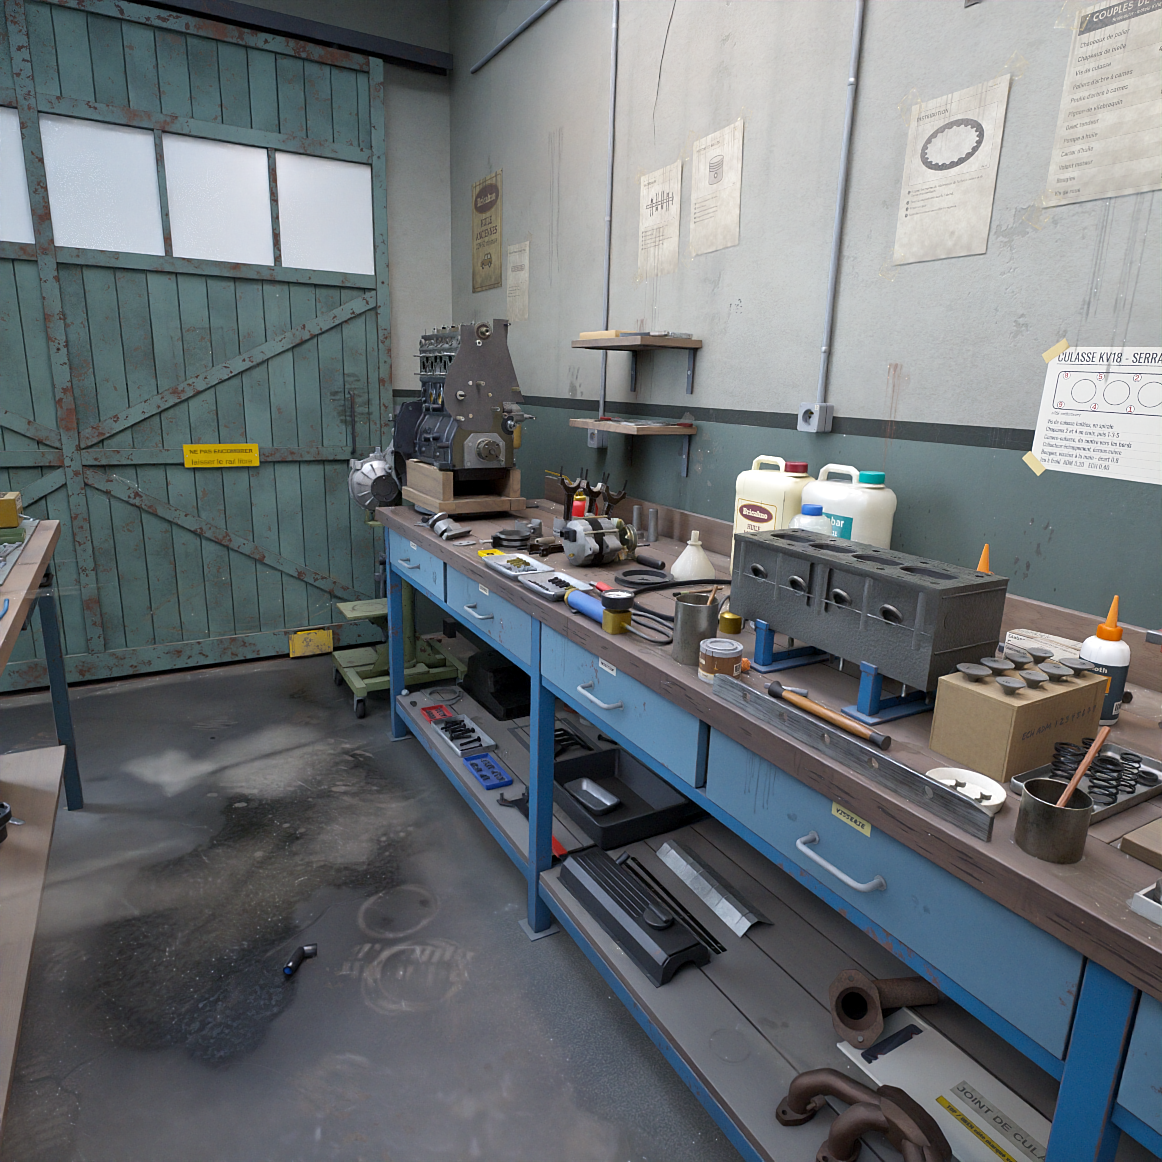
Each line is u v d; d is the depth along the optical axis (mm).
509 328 3292
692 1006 1495
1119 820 864
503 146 3176
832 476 1828
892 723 1099
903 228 1600
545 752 1821
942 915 882
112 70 2935
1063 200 1326
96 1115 1432
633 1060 1582
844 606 1133
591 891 1756
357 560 3813
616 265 2539
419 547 2461
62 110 2873
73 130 2926
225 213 3225
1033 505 1421
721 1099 1309
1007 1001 822
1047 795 825
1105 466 1308
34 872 1762
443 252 3768
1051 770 937
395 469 2976
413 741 2938
